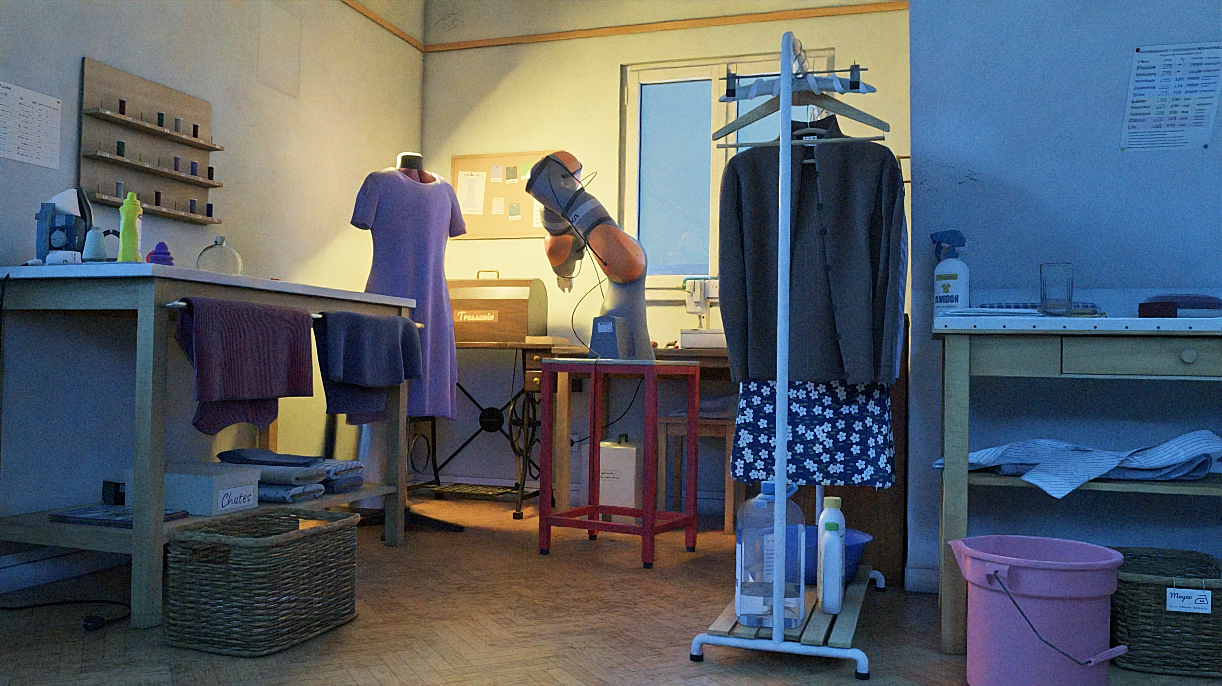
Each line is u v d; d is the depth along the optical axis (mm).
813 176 2639
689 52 4509
